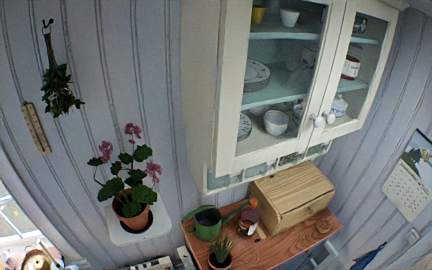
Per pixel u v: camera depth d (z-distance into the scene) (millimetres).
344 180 1194
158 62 636
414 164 764
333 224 1151
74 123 624
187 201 1098
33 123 541
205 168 760
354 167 1110
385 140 899
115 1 470
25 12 356
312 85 583
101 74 578
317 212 1183
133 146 713
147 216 815
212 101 518
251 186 1164
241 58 443
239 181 899
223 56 425
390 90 812
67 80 471
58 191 734
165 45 615
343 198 1223
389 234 936
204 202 1159
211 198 1163
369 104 777
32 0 349
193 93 622
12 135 527
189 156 875
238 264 987
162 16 554
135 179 717
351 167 1130
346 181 1181
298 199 1058
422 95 671
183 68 650
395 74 765
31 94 498
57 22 427
